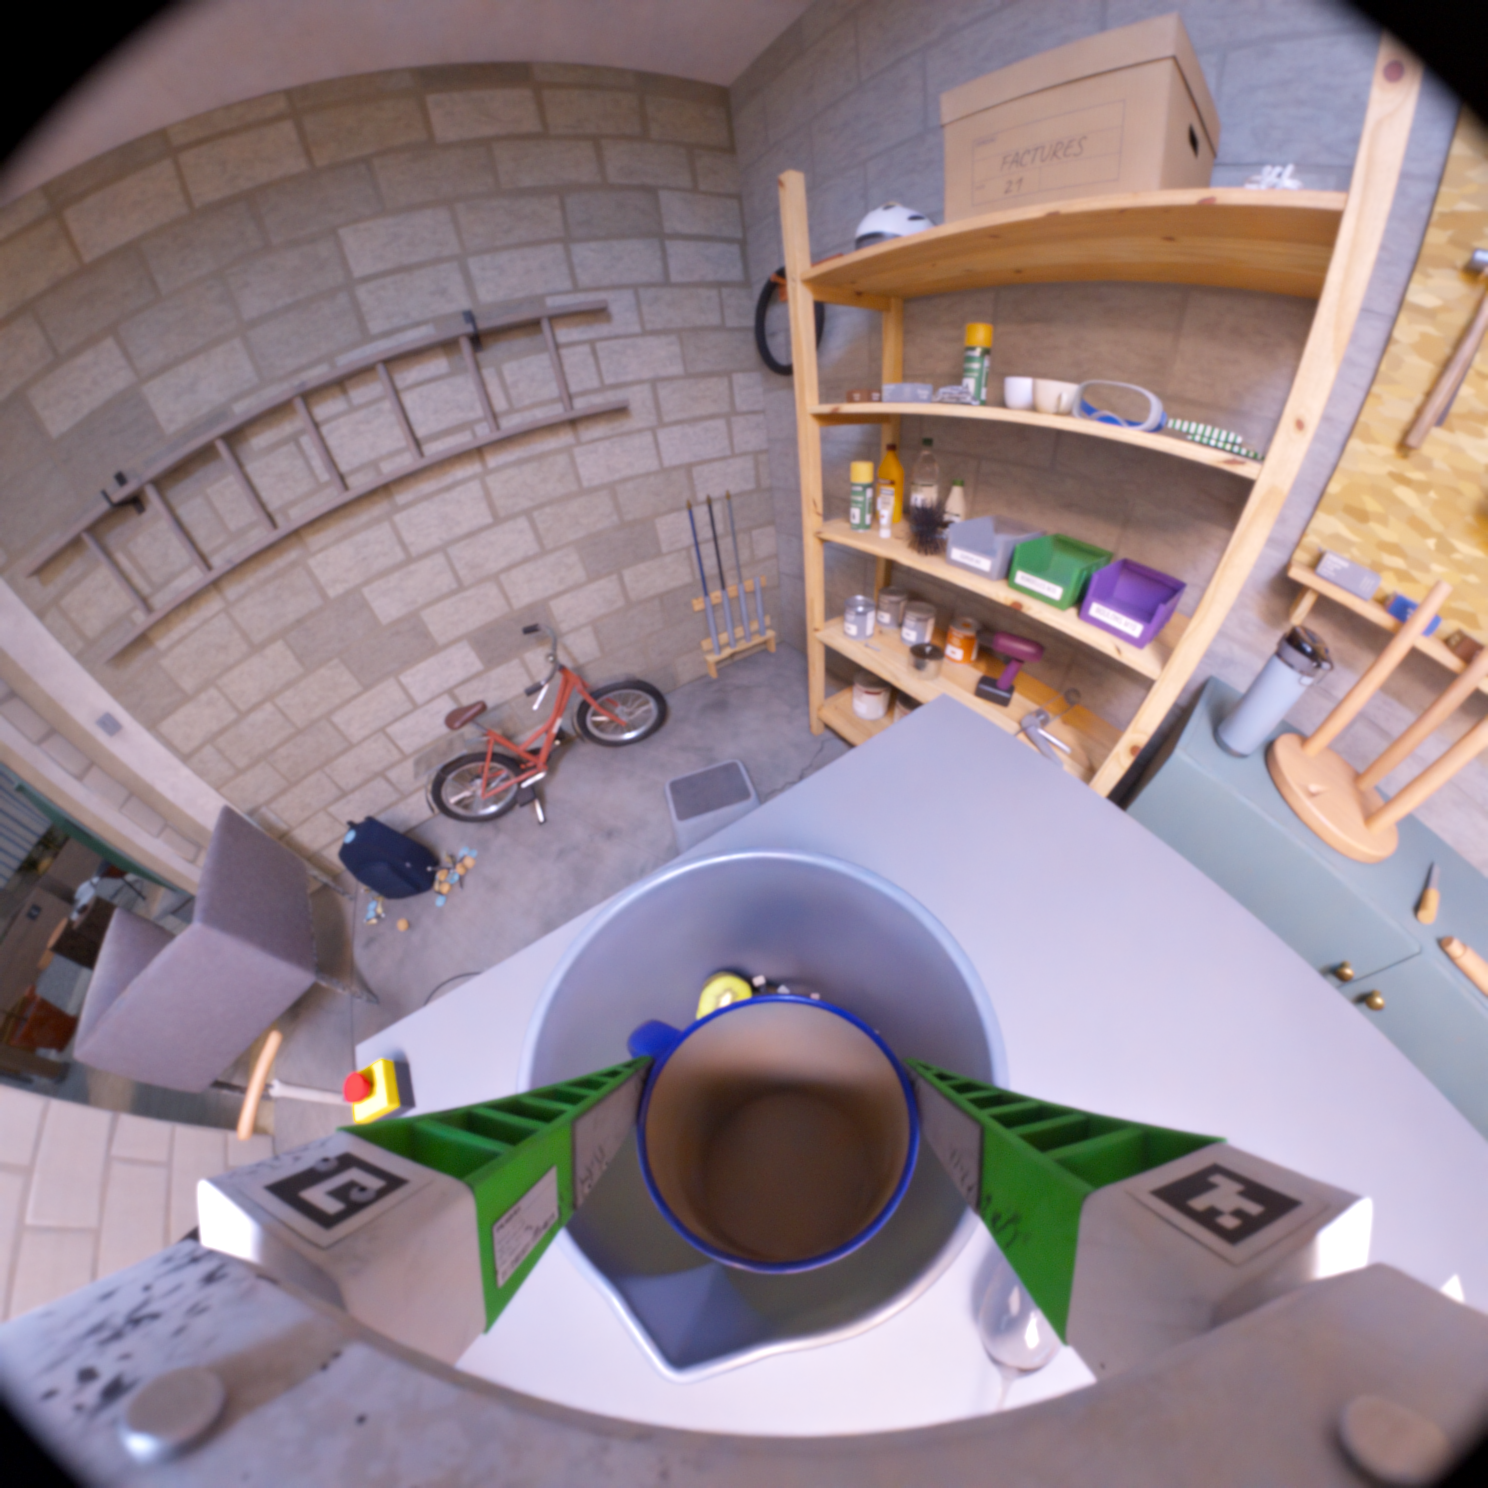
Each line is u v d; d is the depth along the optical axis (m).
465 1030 0.452
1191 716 0.596
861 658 1.281
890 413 0.997
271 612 0.871
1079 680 1.017
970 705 1.081
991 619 1.184
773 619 2.251
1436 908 0.234
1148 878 0.494
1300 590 0.440
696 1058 0.126
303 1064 0.913
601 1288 0.124
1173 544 0.629
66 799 0.477
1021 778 0.656
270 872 0.947
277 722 1.051
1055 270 0.421
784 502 1.713
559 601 1.536
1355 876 0.321
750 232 0.882
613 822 1.590
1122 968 0.420
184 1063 0.523
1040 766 0.669
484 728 1.348
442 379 0.814
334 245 0.386
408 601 1.172
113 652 0.499
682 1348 0.110
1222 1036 0.325
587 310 0.853
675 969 0.362
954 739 0.735
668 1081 0.112
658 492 1.477
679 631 1.964
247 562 0.742
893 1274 0.130
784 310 1.043
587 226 0.692
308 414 0.613
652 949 0.325
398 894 1.324
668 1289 0.139
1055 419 0.468
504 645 1.503
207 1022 0.585
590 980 0.272
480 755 1.404
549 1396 0.166
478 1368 0.175
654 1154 0.091
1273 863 0.429
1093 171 0.185
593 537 1.454
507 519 1.224
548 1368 0.188
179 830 0.893
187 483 0.501
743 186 0.749
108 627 0.490
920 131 0.372
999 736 0.729
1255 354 0.296
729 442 1.485
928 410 0.636
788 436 1.444
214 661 0.798
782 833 0.636
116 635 0.518
